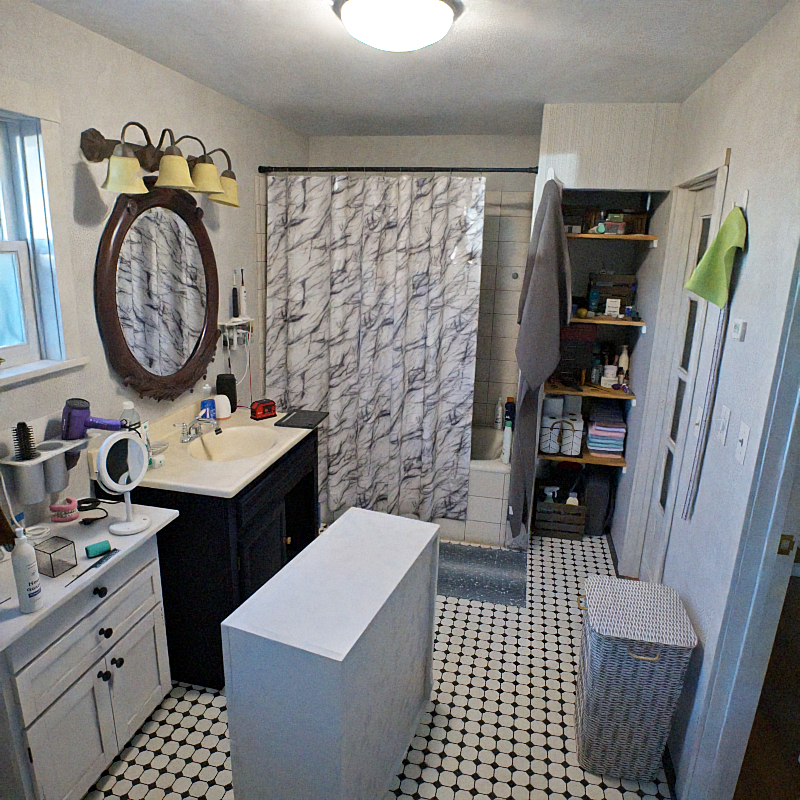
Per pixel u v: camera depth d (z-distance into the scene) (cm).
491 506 337.8
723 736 169.4
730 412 174.9
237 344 304.0
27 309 186.4
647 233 325.6
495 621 273.5
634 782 190.1
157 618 200.4
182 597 217.8
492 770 194.0
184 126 249.7
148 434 220.3
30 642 145.3
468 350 320.0
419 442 336.8
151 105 226.8
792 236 138.4
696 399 210.9
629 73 224.0
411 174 378.9
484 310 389.3
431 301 311.8
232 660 149.5
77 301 198.5
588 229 322.2
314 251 327.4
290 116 324.5
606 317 326.4
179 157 211.3
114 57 204.2
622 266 364.9
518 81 241.8
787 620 277.9
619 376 341.3
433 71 231.9
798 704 224.6
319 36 195.3
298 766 149.7
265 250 335.6
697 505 199.1
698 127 235.3
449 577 307.1
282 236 332.6
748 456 154.7
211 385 291.8
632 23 173.9
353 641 142.6
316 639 142.9
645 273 322.7
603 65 215.7
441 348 320.8
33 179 179.0
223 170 284.7
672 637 174.6
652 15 167.1
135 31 192.9
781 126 153.0
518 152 361.6
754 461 150.5
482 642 258.5
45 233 182.8
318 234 325.8
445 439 333.3
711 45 188.8
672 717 183.0
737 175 185.1
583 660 198.0
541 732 210.1
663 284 274.5
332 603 157.5
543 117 279.6
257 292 332.5
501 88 253.6
